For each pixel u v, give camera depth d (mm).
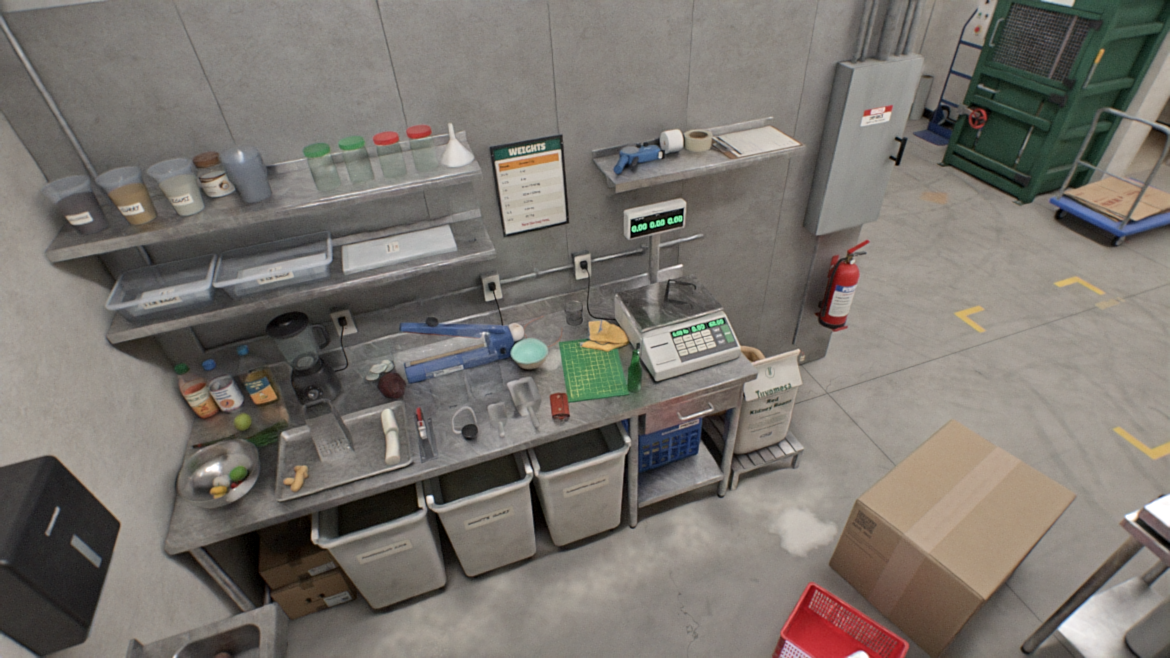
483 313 2579
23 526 1185
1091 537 2687
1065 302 3998
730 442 2655
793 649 2213
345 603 2615
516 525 2444
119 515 1712
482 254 2124
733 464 2904
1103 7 4135
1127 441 3089
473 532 2370
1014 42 5035
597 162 2310
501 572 2695
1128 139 4879
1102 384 3407
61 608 1233
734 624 2469
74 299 1763
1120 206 4495
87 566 1334
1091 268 4284
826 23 2328
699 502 2930
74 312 1747
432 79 1970
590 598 2583
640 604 2552
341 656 2441
